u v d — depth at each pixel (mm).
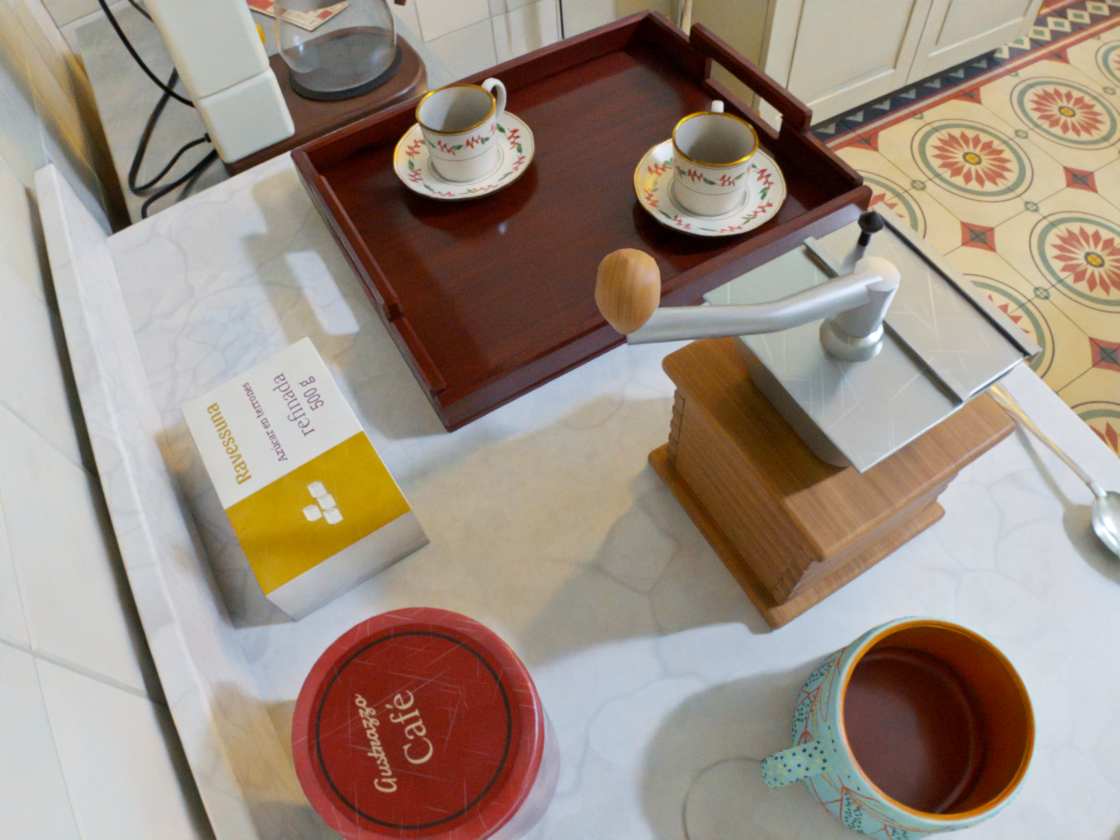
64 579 339
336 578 444
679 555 465
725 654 433
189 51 648
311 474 450
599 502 486
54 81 887
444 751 290
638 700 423
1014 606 432
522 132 632
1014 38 1910
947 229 1728
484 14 1486
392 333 531
